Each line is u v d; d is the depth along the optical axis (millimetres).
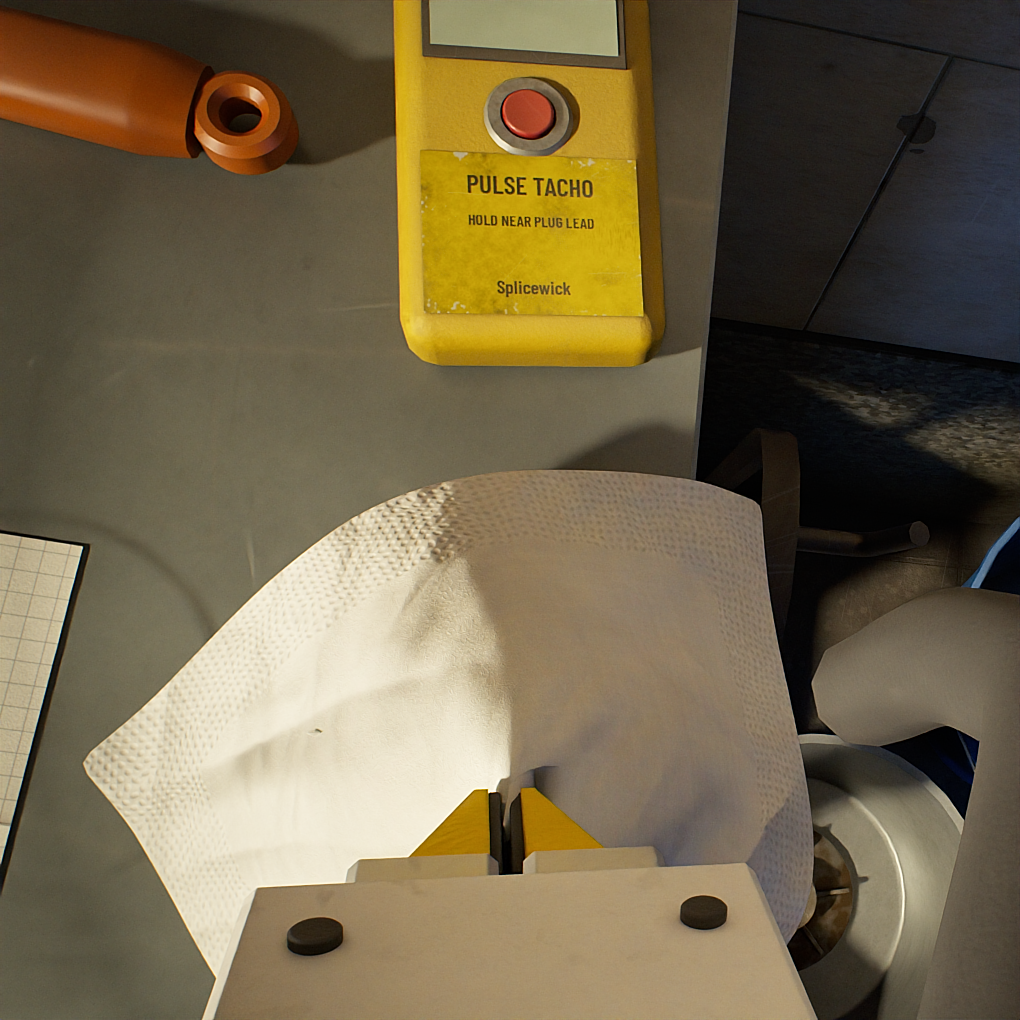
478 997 142
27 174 299
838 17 460
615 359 314
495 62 307
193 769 274
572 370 324
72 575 287
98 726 284
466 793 232
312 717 254
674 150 340
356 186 318
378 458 308
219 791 267
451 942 152
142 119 290
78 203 301
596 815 238
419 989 142
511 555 276
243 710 269
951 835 1014
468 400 316
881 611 1167
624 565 298
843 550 394
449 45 304
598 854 188
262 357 306
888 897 1124
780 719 318
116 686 287
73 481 291
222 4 316
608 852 189
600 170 309
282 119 300
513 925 157
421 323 294
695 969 151
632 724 258
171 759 278
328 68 320
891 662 54
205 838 267
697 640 303
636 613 288
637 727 259
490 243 299
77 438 293
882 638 56
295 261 311
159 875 274
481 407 317
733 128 540
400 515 278
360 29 324
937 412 880
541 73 309
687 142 341
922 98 508
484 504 285
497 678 244
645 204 312
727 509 334
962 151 547
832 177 576
